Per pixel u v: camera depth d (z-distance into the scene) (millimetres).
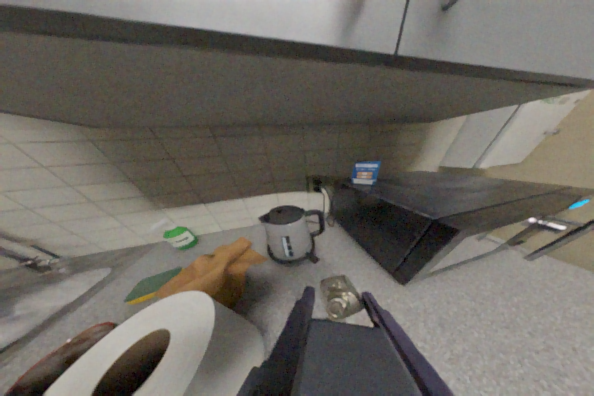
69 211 376
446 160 657
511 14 130
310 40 105
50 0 71
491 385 166
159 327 114
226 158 403
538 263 323
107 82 136
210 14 86
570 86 232
